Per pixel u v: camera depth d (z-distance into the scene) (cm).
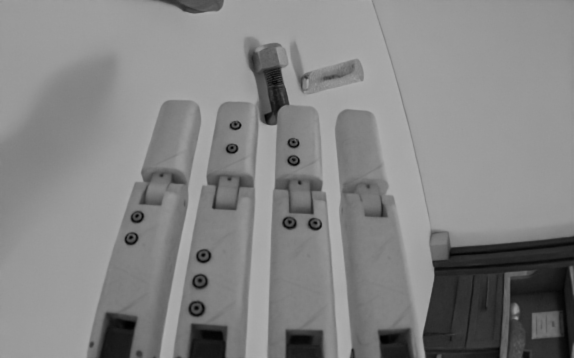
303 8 33.7
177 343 7.3
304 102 32.0
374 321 7.8
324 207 9.9
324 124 34.8
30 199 12.7
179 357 7.1
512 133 54.0
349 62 28.8
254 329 23.8
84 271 14.6
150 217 9.3
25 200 12.5
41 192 13.2
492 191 61.0
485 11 46.3
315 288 8.3
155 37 18.9
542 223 58.7
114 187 16.4
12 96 12.1
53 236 13.5
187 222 20.0
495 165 58.3
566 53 42.6
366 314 7.9
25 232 12.4
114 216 16.2
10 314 11.3
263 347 24.4
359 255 9.0
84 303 14.3
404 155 58.0
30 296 12.2
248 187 11.1
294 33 31.7
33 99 13.0
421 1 50.3
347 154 11.2
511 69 48.8
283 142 11.3
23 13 12.3
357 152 11.2
